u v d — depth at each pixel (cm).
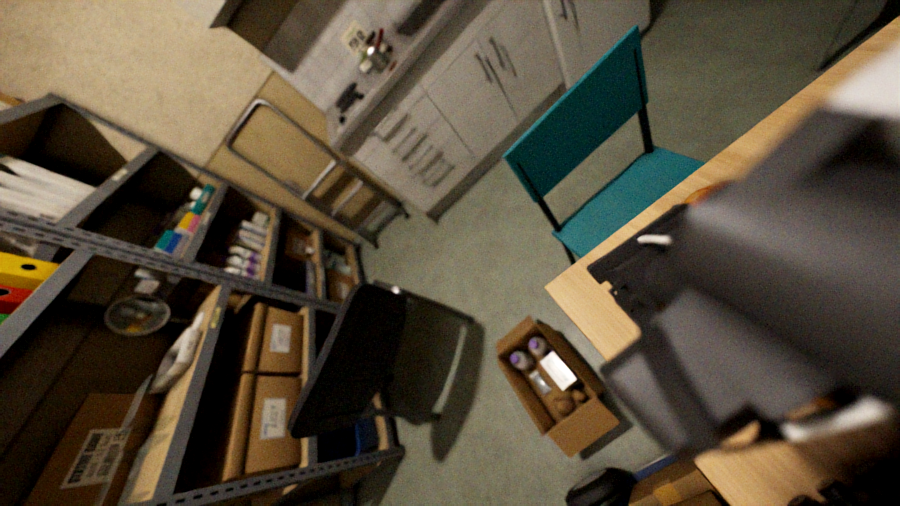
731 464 28.5
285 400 109.1
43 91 120.2
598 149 137.4
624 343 38.6
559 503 88.5
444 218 189.0
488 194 172.4
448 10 108.4
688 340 12.2
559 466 92.5
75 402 91.8
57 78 119.3
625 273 22.3
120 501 76.4
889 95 6.8
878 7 93.8
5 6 103.3
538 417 90.4
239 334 125.5
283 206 196.4
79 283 113.5
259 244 160.2
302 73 150.0
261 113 155.4
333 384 74.3
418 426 131.6
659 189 70.4
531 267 131.6
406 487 122.0
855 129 7.0
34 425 83.0
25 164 99.2
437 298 160.3
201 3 101.5
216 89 141.4
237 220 190.3
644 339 13.2
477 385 122.5
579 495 72.7
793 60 102.4
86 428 80.7
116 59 122.1
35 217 85.6
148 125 140.5
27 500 66.7
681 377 12.0
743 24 120.0
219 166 164.7
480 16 117.3
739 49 116.3
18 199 90.8
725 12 127.7
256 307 127.3
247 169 171.6
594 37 139.6
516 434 104.6
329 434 137.9
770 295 7.9
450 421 122.9
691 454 12.6
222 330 139.6
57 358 95.3
